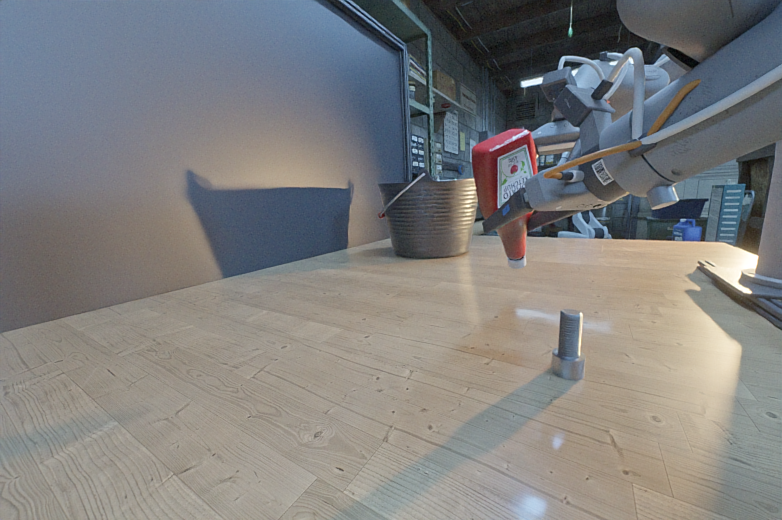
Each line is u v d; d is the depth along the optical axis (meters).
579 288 0.564
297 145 0.915
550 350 0.349
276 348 0.380
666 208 3.006
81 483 0.203
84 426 0.257
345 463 0.210
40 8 0.480
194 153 0.678
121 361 0.364
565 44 3.607
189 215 0.677
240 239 0.781
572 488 0.186
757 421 0.232
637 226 4.398
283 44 0.855
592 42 3.565
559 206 0.317
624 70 0.500
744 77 0.185
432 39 2.652
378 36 1.217
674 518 0.167
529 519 0.169
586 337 0.376
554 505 0.176
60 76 0.502
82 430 0.252
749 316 0.416
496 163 0.368
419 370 0.319
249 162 0.789
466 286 0.605
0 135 0.454
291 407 0.270
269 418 0.257
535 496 0.182
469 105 3.520
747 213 2.601
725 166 3.831
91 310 0.550
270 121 0.834
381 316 0.469
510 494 0.184
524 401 0.265
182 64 0.649
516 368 0.316
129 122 0.580
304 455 0.218
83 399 0.293
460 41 3.162
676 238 2.454
